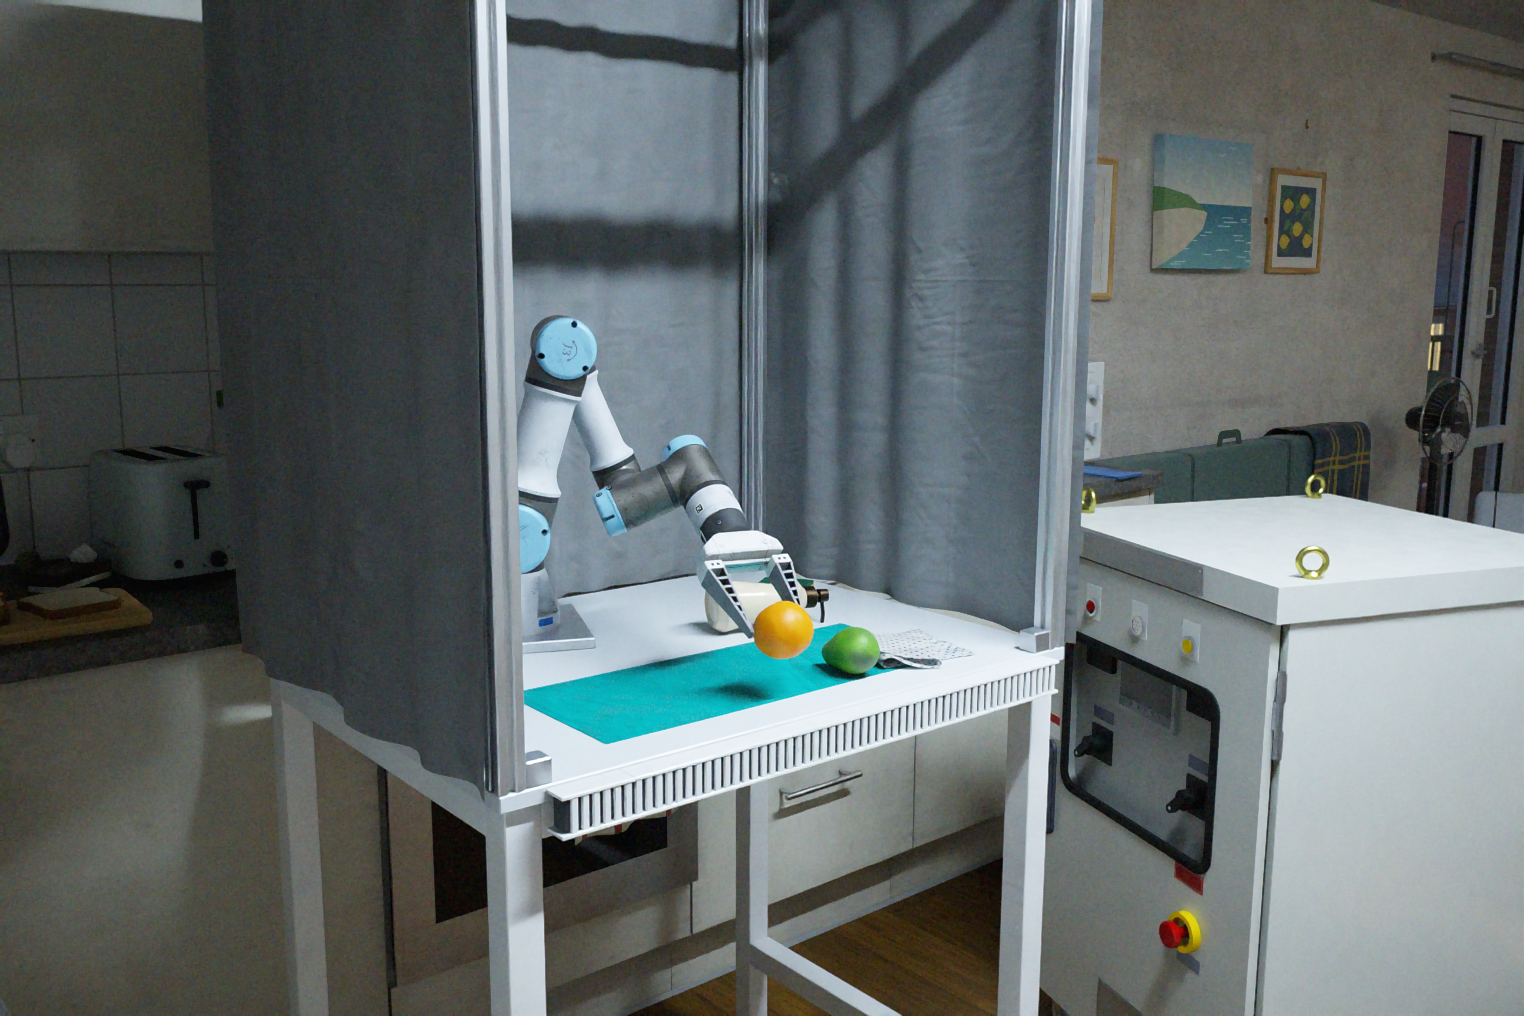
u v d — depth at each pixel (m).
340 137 1.367
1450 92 5.316
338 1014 2.075
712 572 1.597
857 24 2.007
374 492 1.388
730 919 2.585
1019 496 1.859
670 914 2.485
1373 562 1.944
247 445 1.692
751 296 2.201
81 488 2.268
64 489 2.252
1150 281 4.181
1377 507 2.407
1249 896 1.881
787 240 2.189
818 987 2.218
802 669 1.701
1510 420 6.214
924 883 3.049
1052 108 1.754
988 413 1.905
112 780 1.813
